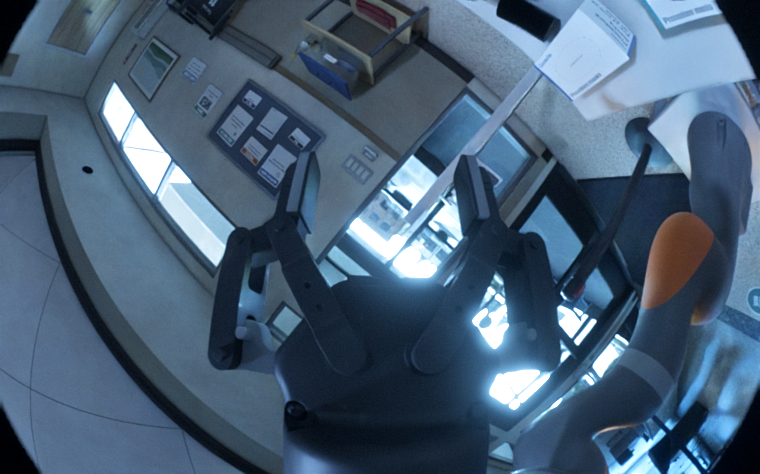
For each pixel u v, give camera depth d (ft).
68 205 3.273
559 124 4.438
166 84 5.549
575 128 4.078
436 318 0.261
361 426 0.219
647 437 5.352
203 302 5.923
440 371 0.231
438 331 0.250
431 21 4.466
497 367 0.256
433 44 5.301
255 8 5.173
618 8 0.458
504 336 0.305
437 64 5.399
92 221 3.963
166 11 5.016
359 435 0.193
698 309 0.515
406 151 5.755
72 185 3.645
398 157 5.761
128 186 6.058
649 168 2.809
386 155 5.782
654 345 0.633
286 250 0.316
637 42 0.525
